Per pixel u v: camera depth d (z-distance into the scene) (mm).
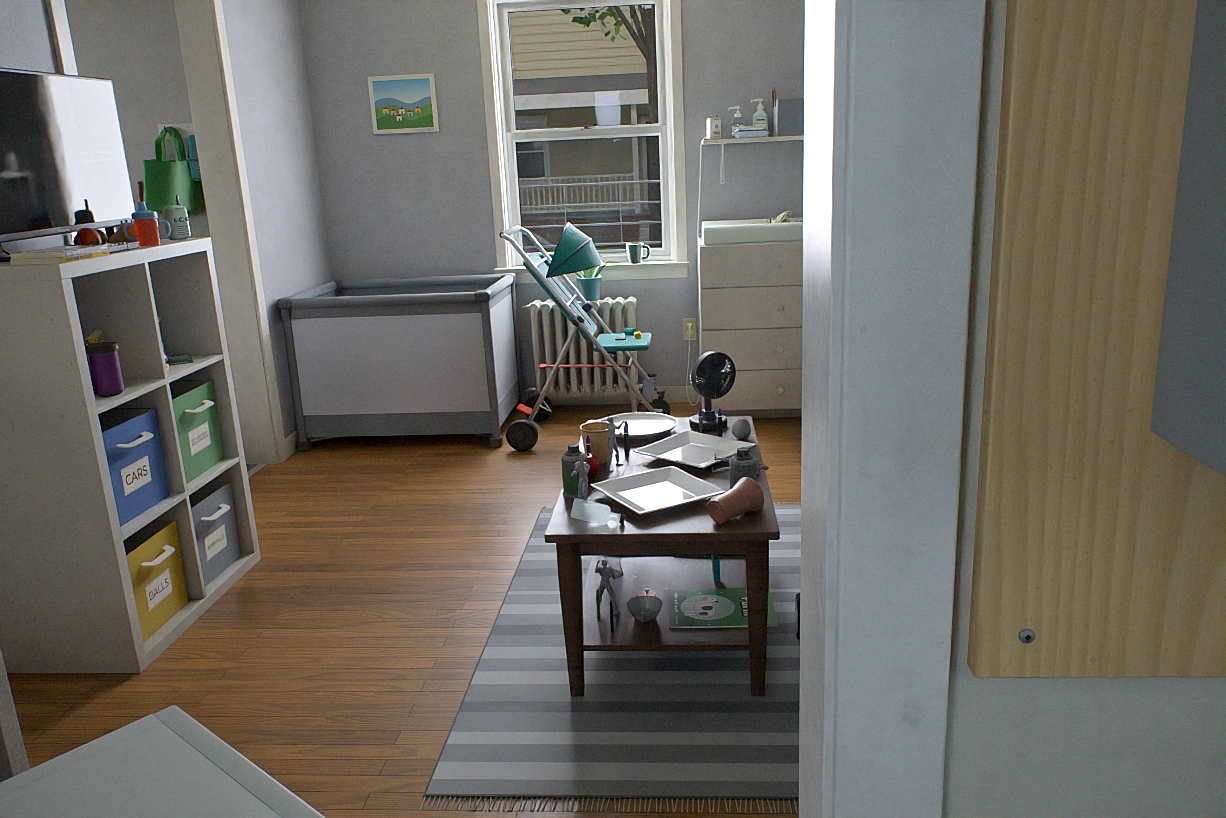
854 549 579
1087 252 520
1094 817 635
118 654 2581
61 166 2645
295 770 2141
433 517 3637
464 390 4445
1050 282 526
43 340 2351
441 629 2759
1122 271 522
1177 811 630
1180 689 606
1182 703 608
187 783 872
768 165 4792
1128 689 608
